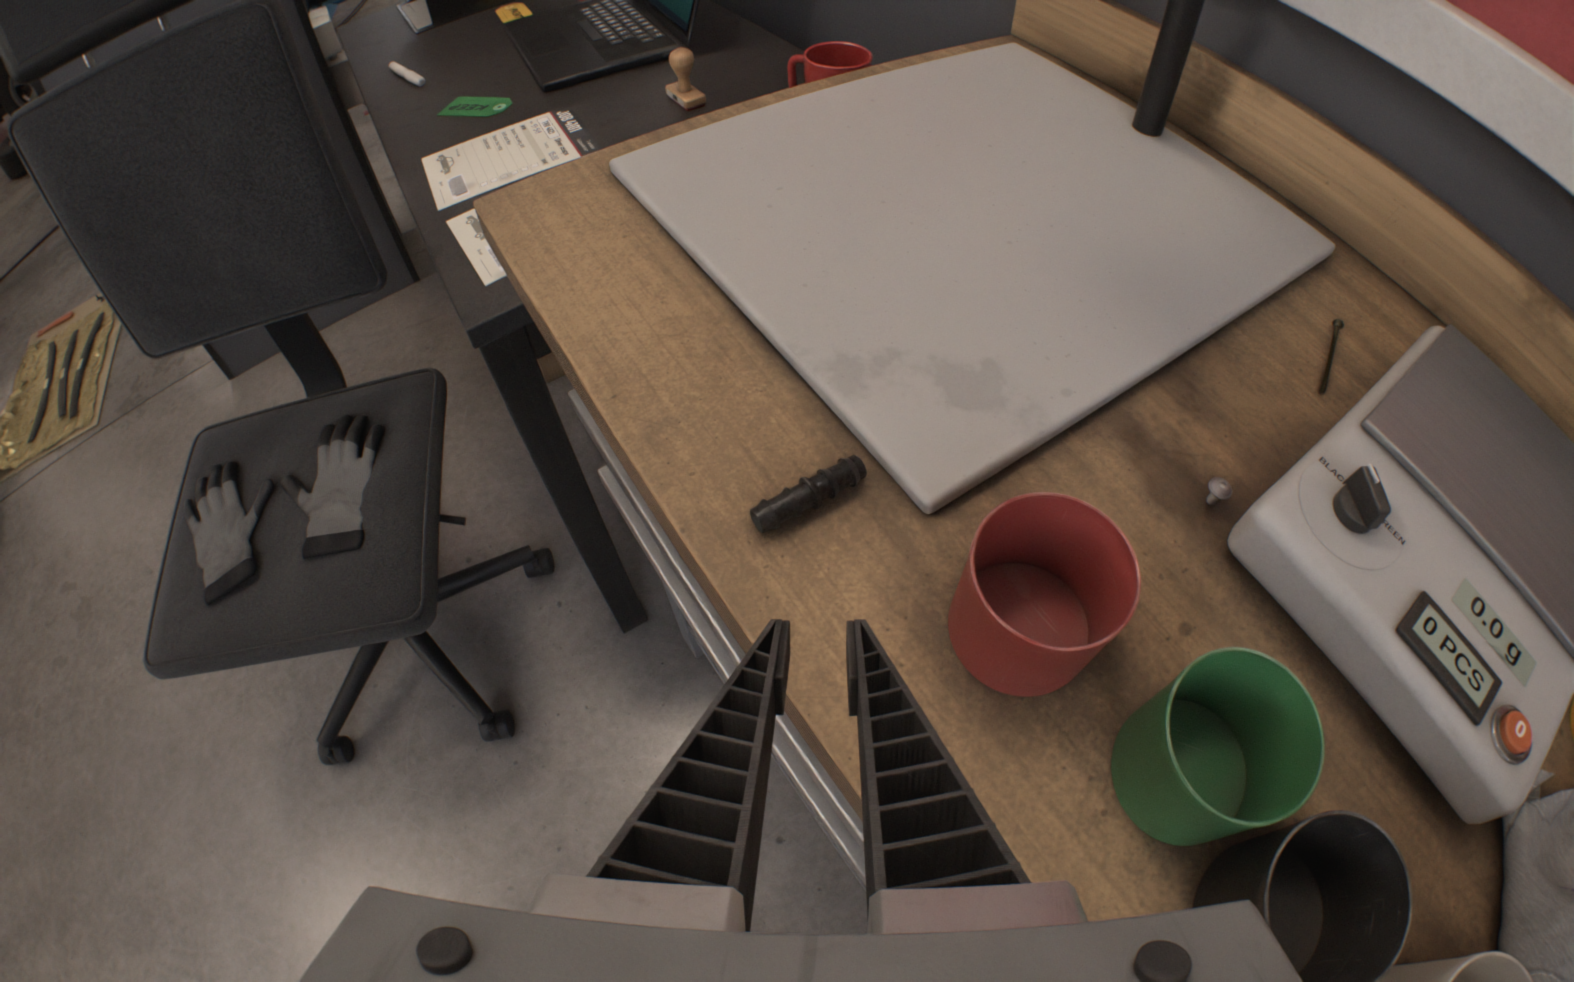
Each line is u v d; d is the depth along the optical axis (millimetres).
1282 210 501
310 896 996
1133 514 360
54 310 1927
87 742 1101
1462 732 240
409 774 1128
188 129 640
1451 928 231
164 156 651
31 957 826
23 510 1427
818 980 65
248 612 798
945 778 126
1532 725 235
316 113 698
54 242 2218
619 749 1167
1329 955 223
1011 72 610
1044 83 600
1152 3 557
